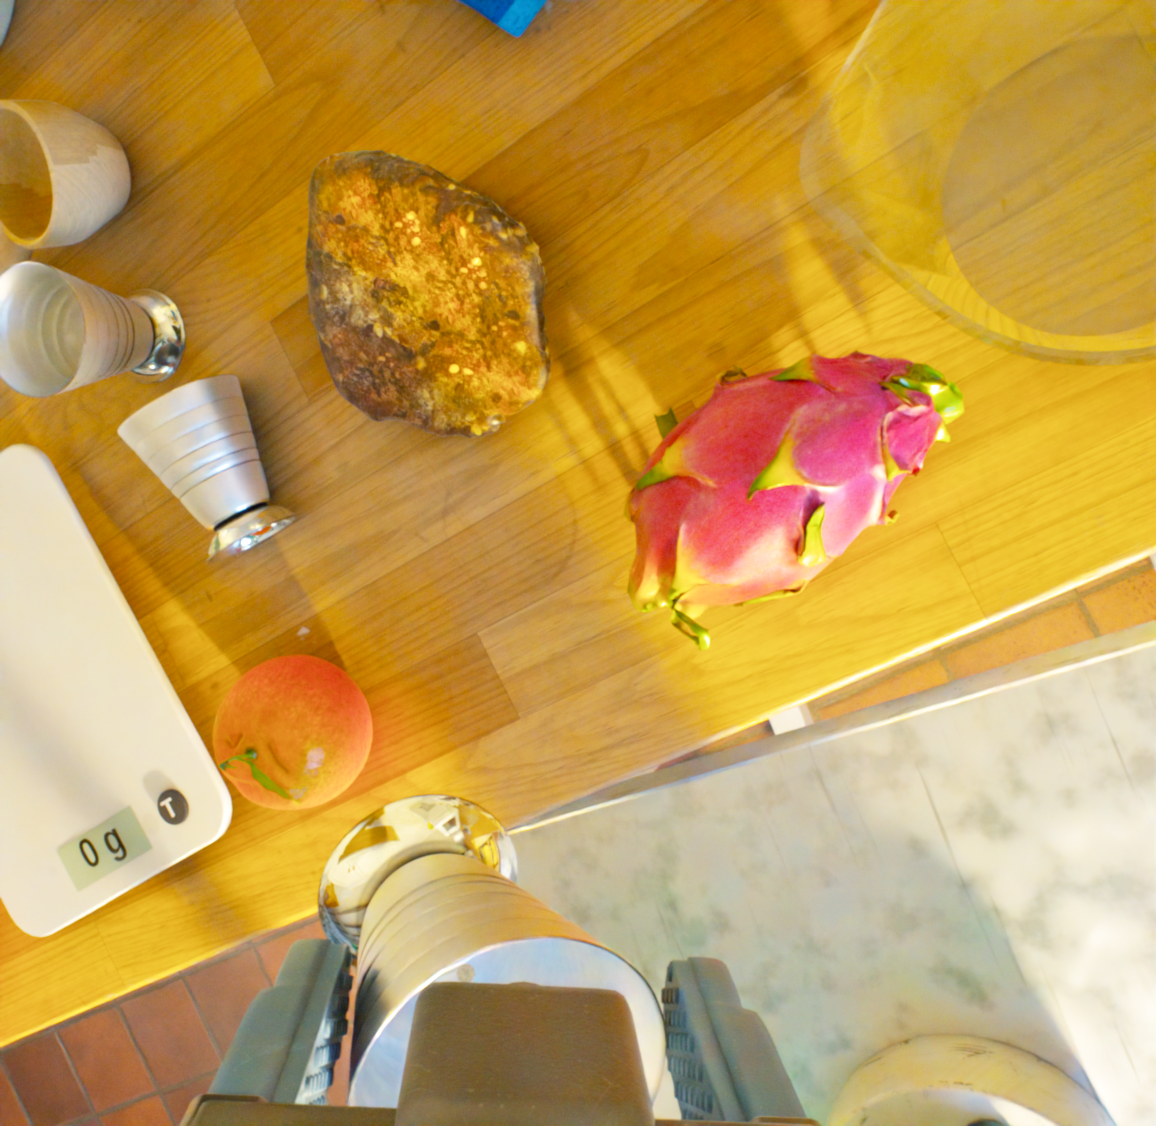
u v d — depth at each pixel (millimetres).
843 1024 577
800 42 418
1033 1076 525
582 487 475
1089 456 401
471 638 505
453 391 457
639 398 460
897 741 547
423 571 509
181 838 562
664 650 471
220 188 521
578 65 450
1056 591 412
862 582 437
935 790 543
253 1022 175
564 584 484
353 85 489
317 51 493
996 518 415
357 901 242
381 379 472
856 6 409
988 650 1296
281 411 526
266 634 547
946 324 412
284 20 497
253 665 553
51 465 564
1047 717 519
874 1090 535
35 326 515
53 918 604
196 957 594
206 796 552
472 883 220
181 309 539
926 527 425
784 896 579
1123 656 504
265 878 569
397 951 201
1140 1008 522
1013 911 537
